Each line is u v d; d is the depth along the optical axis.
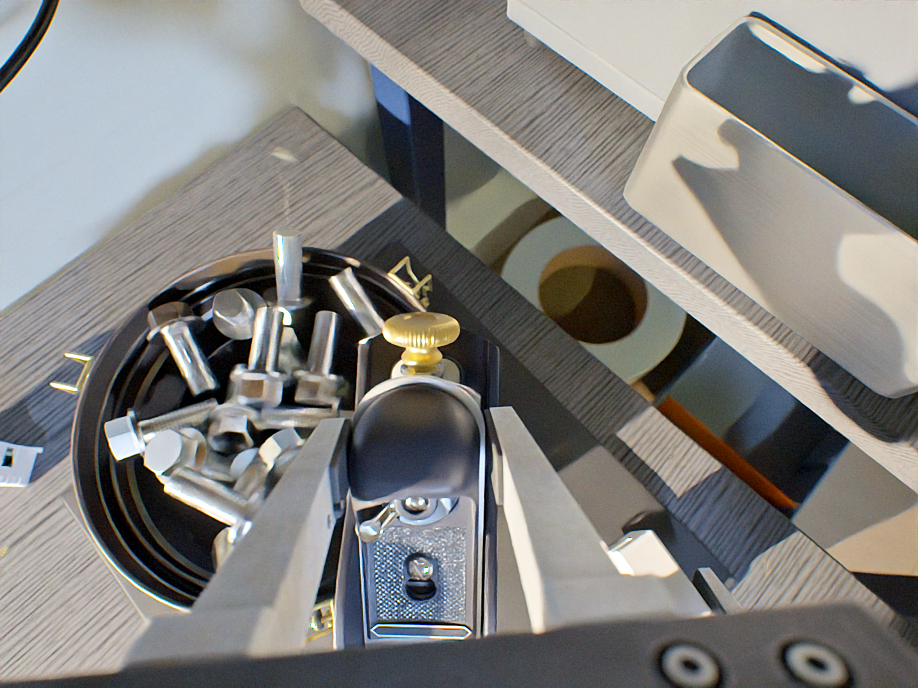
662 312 0.995
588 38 0.326
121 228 0.441
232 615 0.088
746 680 0.065
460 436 0.154
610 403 0.394
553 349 0.406
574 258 1.079
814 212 0.231
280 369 0.329
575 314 1.071
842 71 0.238
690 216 0.284
